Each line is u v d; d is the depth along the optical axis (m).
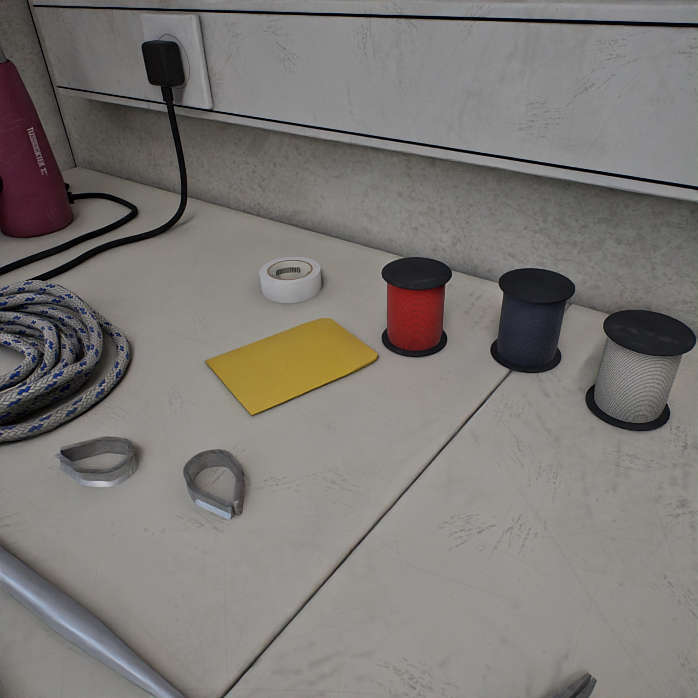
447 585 0.287
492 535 0.311
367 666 0.256
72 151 0.901
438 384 0.420
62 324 0.488
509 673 0.252
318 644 0.265
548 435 0.373
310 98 0.526
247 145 0.666
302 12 0.489
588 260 0.487
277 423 0.391
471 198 0.526
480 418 0.388
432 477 0.346
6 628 0.277
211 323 0.500
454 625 0.270
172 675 0.256
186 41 0.573
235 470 0.347
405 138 0.486
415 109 0.469
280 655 0.262
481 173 0.509
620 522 0.315
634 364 0.353
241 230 0.668
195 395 0.419
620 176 0.399
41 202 0.655
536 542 0.306
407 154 0.545
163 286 0.560
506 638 0.264
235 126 0.663
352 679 0.252
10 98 0.604
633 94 0.372
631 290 0.477
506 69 0.412
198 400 0.414
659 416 0.379
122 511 0.333
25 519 0.330
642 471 0.345
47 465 0.365
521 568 0.294
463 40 0.420
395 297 0.432
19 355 0.469
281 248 0.623
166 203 0.749
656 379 0.354
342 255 0.604
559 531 0.312
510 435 0.374
